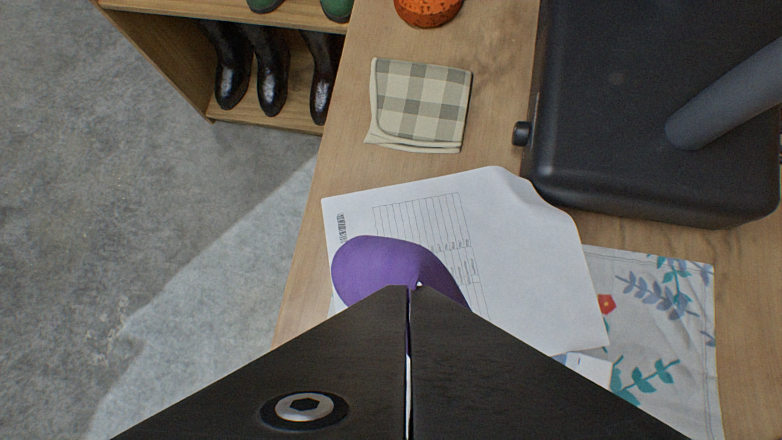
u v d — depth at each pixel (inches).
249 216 58.26
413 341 2.48
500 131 20.55
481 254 19.00
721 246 18.28
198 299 55.86
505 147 20.31
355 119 21.41
